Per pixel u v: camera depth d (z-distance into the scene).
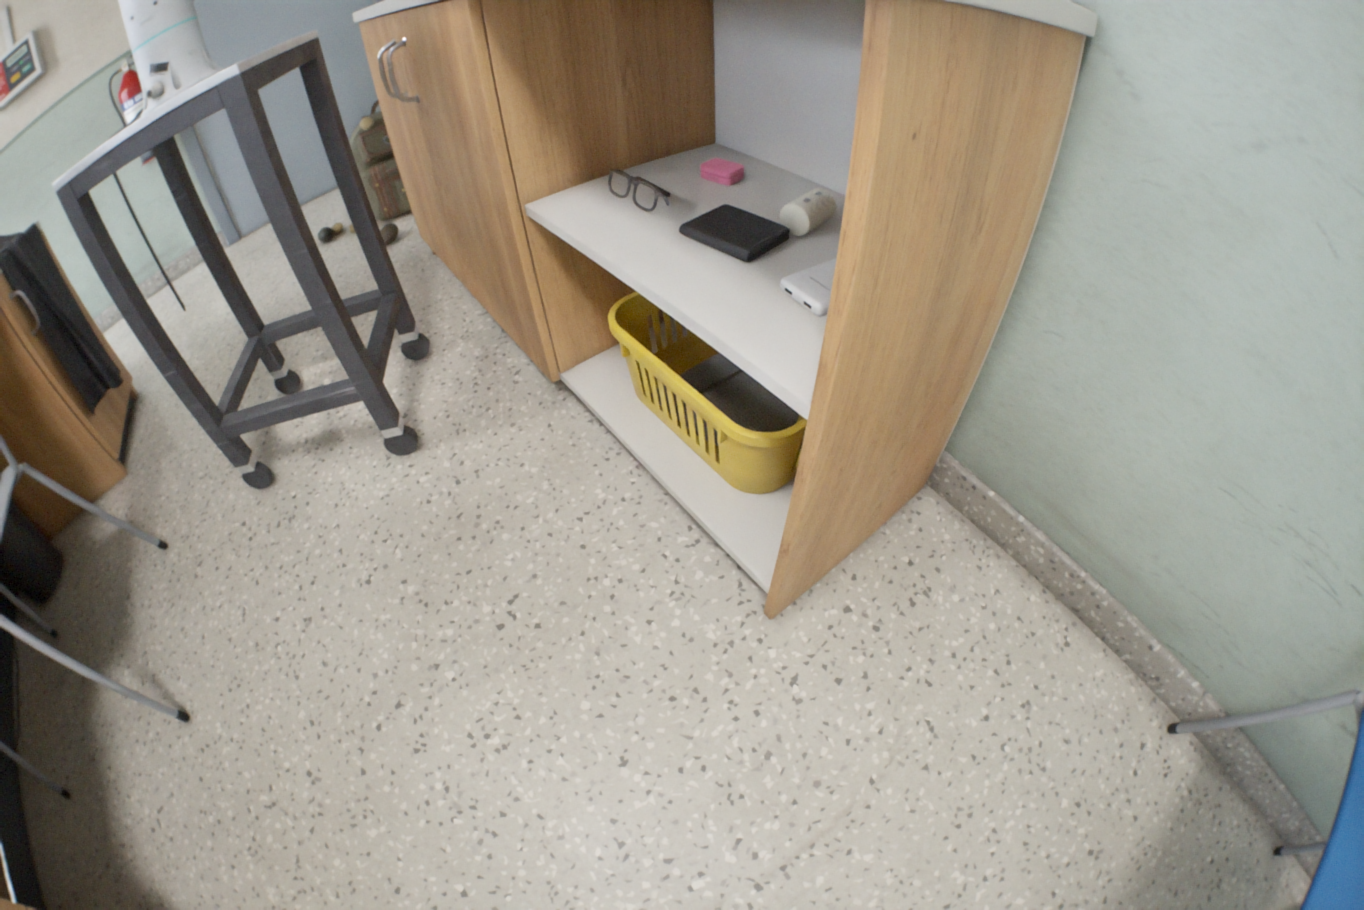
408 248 1.649
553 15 0.596
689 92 0.812
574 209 0.756
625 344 0.860
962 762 0.643
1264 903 0.290
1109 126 0.399
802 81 0.690
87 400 0.922
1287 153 0.227
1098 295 0.525
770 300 0.585
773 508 0.842
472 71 0.616
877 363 0.466
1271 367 0.349
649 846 0.611
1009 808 0.585
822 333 0.546
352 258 1.659
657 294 0.601
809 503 0.577
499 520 0.955
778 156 0.822
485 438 1.081
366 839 0.597
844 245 0.345
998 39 0.276
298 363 1.300
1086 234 0.499
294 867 0.549
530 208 0.771
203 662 0.760
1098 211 0.470
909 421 0.637
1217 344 0.407
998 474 0.811
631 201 0.761
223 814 0.582
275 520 0.970
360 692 0.750
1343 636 0.297
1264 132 0.240
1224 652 0.505
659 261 0.645
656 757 0.692
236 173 1.802
